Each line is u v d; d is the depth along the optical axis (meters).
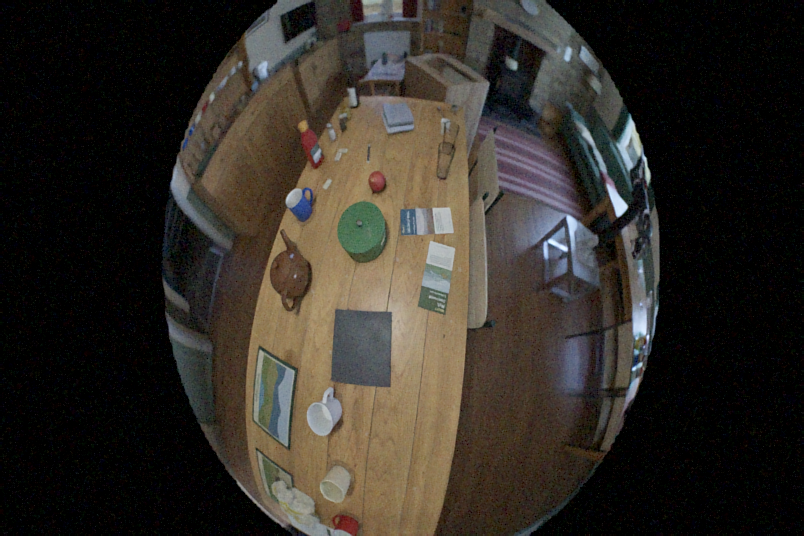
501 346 1.229
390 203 0.684
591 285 0.921
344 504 0.334
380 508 0.342
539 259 1.465
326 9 1.306
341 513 0.311
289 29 1.056
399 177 0.727
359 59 2.282
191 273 1.273
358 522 0.302
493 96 2.153
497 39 1.595
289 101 1.481
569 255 0.999
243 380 1.024
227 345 1.096
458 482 0.893
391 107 0.813
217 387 0.913
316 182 0.718
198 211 0.834
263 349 0.487
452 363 0.513
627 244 0.707
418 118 0.873
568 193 1.779
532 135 2.114
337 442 0.420
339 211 0.670
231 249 1.414
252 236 1.468
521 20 1.004
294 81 1.417
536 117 2.049
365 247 0.535
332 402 0.428
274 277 0.453
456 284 0.591
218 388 0.914
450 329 0.545
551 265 1.450
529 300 1.343
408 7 1.442
